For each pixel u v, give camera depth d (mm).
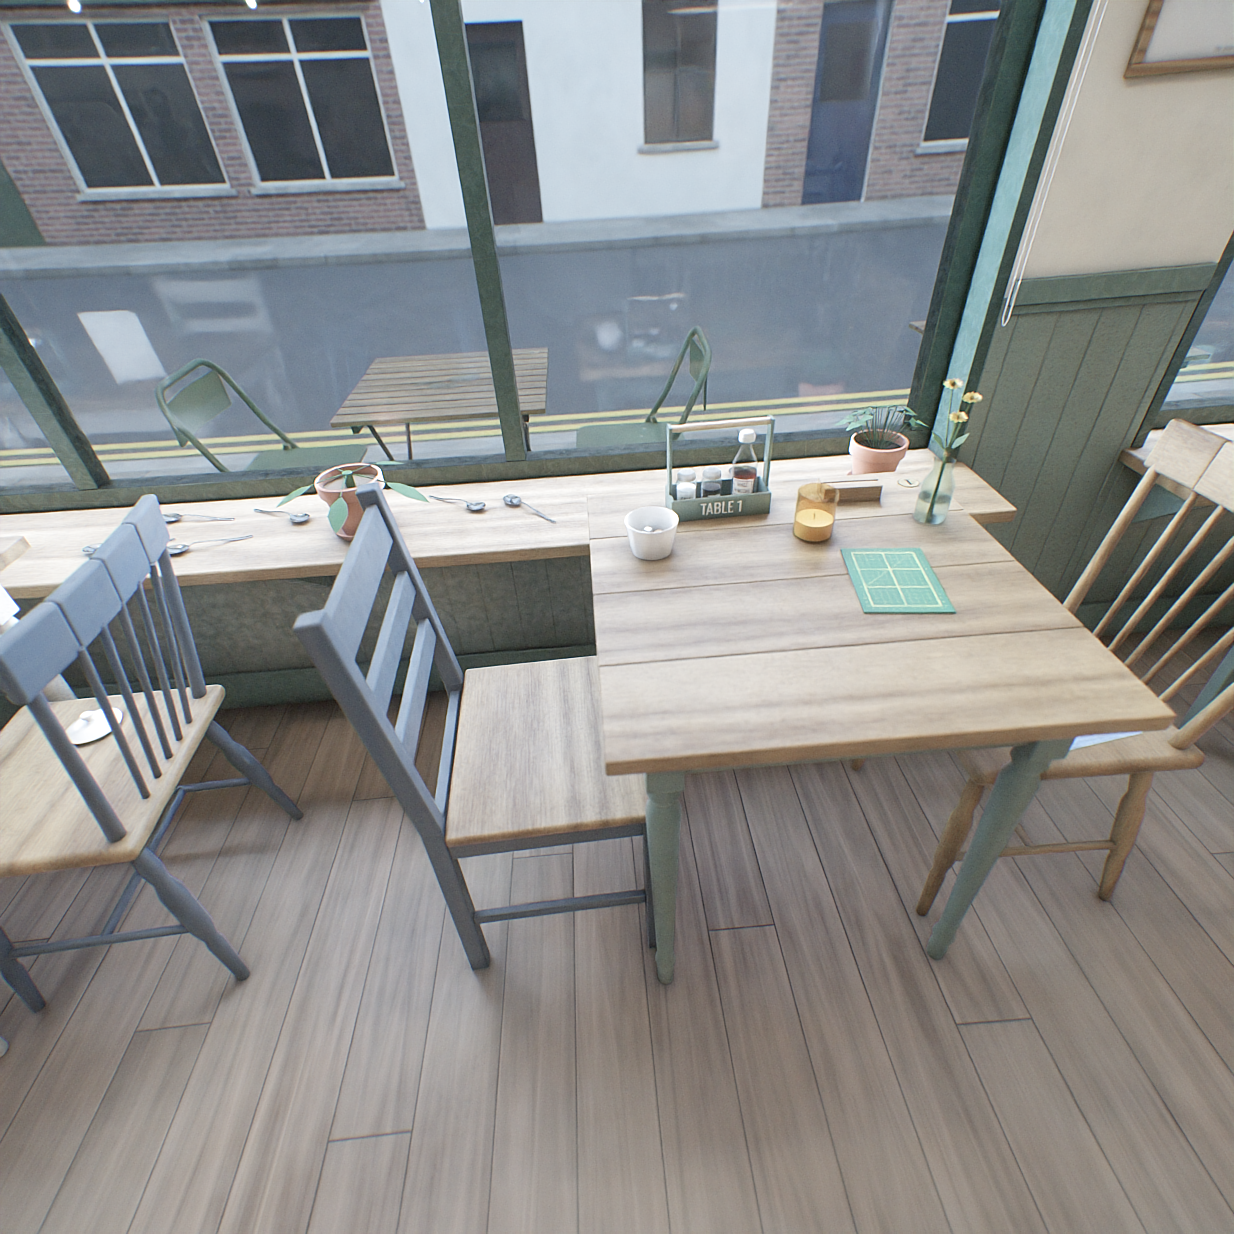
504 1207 1060
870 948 1343
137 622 1785
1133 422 1642
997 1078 1165
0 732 1308
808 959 1331
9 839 1107
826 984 1293
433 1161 1109
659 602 1047
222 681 1911
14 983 1275
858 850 1515
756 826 1576
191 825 1657
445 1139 1131
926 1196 1049
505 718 1267
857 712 842
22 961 1412
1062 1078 1163
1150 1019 1229
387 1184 1089
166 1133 1161
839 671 903
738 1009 1265
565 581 1802
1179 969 1295
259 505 1657
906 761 1709
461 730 1248
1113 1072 1168
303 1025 1281
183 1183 1107
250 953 1396
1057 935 1351
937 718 828
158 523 1147
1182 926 1358
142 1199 1095
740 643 959
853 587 1055
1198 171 1328
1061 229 1369
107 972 1383
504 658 1937
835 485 1264
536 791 1128
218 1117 1174
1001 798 1016
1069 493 1751
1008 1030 1222
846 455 1733
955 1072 1174
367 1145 1130
